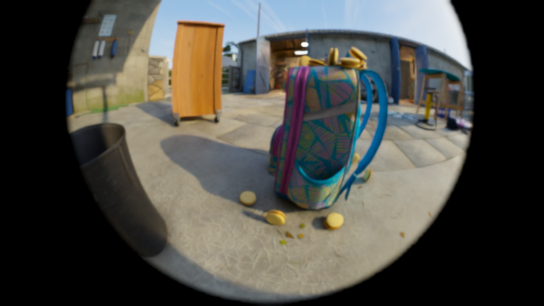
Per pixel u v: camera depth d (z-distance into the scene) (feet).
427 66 4.699
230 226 0.614
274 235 0.560
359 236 0.347
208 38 2.996
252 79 15.372
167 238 0.247
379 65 9.097
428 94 2.003
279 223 0.648
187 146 1.858
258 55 12.779
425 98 5.358
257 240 0.505
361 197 0.789
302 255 0.339
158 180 0.861
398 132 2.139
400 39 6.766
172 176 1.032
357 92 0.645
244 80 16.438
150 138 1.760
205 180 1.148
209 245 0.367
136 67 5.087
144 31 4.972
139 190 0.302
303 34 11.694
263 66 13.659
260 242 0.487
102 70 2.326
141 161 1.017
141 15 4.196
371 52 9.309
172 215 0.514
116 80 3.624
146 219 0.200
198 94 3.066
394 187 0.683
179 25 2.411
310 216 0.733
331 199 0.704
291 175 0.900
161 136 1.987
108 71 2.859
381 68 9.025
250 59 15.717
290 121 0.874
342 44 10.686
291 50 23.596
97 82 2.010
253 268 0.232
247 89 15.435
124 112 2.918
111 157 0.169
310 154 0.811
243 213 0.783
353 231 0.429
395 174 0.878
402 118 3.297
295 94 0.832
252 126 3.274
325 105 0.740
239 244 0.446
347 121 0.677
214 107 3.359
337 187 0.703
